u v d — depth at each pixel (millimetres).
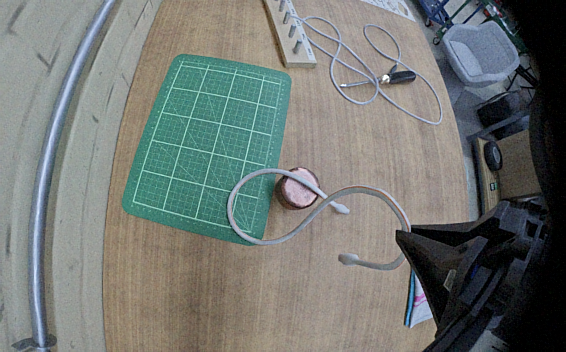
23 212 156
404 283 301
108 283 299
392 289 299
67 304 210
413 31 427
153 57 379
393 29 420
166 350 279
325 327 289
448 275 88
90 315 257
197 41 387
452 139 359
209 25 397
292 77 372
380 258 311
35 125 166
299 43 339
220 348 282
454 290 63
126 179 332
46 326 141
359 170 340
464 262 62
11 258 135
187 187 328
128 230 316
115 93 323
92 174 285
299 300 299
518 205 1065
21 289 141
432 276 103
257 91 362
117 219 319
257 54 381
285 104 358
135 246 312
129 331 283
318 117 357
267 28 397
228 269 308
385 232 319
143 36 381
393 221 323
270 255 313
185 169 334
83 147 257
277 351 281
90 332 248
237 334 288
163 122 348
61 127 180
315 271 308
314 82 371
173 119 350
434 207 328
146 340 281
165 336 284
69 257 228
